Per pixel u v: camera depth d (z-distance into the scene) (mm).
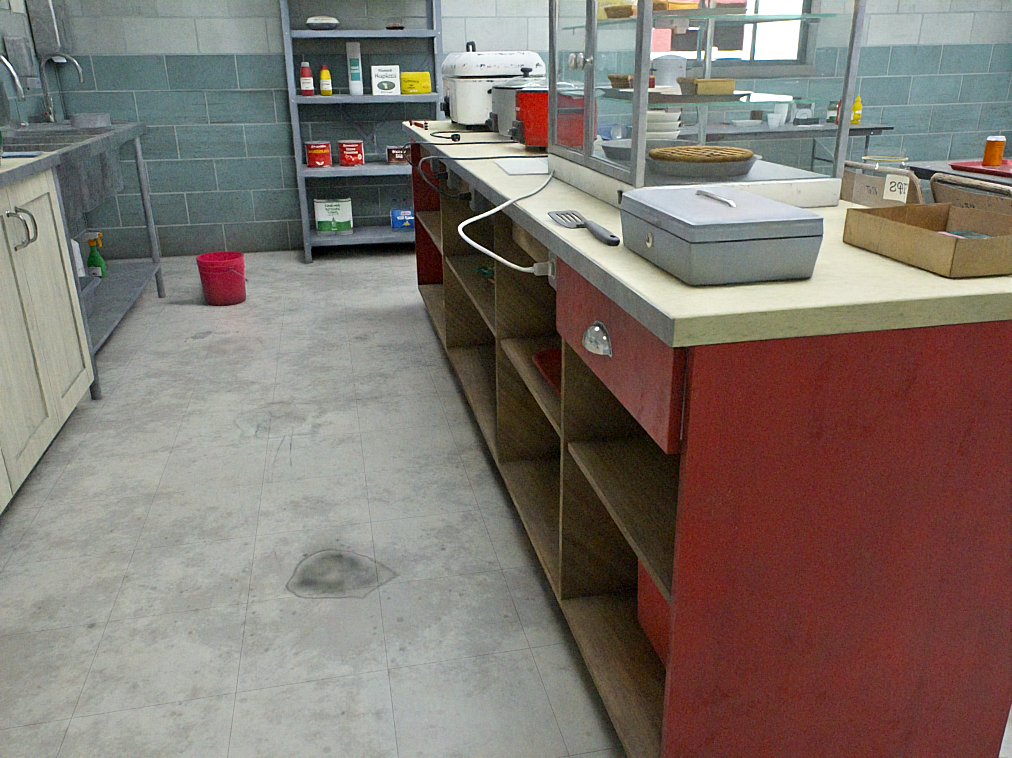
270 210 5501
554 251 1466
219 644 1845
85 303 3454
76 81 5023
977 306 1060
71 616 1947
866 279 1122
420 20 5289
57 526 2322
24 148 3162
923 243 1160
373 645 1833
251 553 2181
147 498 2463
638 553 1293
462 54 3387
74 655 1820
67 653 1826
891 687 1269
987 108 6302
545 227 1513
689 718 1207
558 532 2034
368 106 5402
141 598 2006
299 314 4217
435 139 3116
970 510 1178
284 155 5402
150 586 2051
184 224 5426
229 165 5356
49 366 2624
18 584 2069
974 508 1178
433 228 3725
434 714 1640
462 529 2277
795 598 1169
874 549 1167
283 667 1772
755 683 1210
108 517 2364
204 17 5044
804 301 1027
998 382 1109
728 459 1065
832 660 1225
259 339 3847
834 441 1089
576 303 1409
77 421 2995
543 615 1924
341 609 1954
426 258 4229
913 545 1179
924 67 6087
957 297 1049
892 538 1167
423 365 3496
